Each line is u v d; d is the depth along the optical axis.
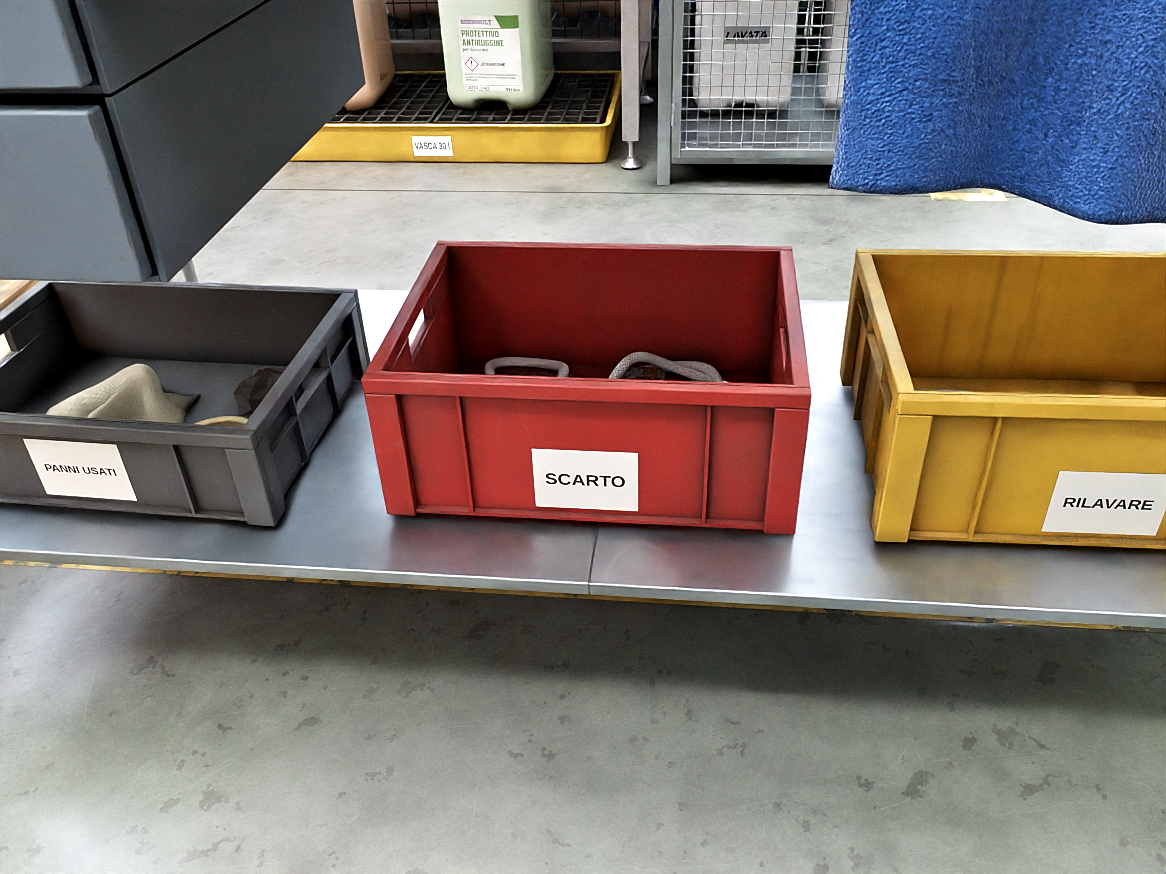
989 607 0.872
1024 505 0.902
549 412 0.906
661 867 0.939
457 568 0.936
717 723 1.072
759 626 1.185
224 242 2.161
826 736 1.053
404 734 1.076
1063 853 0.936
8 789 1.037
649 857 0.948
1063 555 0.920
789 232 2.096
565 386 0.875
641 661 1.147
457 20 2.386
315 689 1.131
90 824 0.999
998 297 1.081
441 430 0.933
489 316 1.172
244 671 1.157
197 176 0.780
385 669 1.152
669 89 2.208
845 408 1.130
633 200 2.269
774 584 0.903
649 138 2.607
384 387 0.899
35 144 0.671
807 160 2.268
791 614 1.199
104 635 1.212
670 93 2.213
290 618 1.225
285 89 0.936
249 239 2.169
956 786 0.998
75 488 1.006
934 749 1.035
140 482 0.988
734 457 0.911
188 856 0.966
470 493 0.964
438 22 3.086
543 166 2.468
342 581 1.274
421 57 3.046
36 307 1.182
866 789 0.999
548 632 1.190
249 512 0.973
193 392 1.179
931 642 1.155
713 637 1.174
